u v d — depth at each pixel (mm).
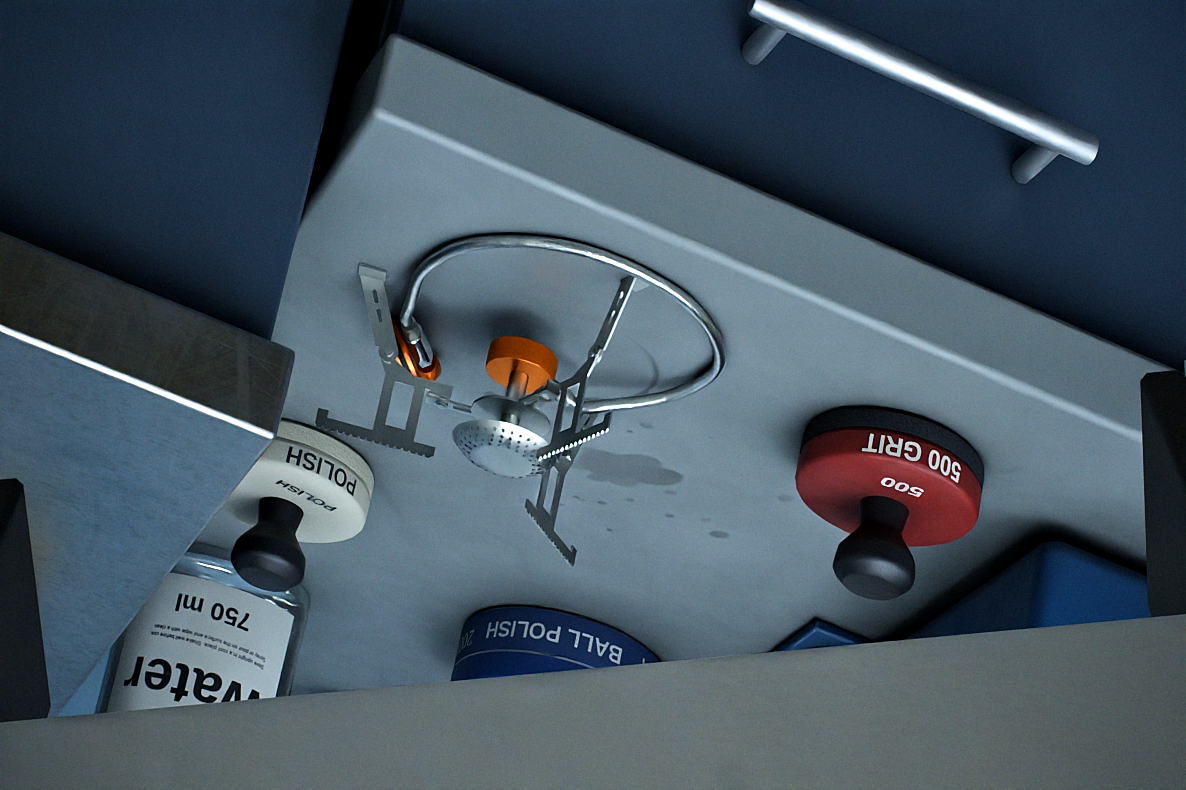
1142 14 1564
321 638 1879
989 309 1466
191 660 1777
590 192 1414
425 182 1427
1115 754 68
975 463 1512
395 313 1533
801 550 1645
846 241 1450
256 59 1425
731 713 72
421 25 1433
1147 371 1485
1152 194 1539
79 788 71
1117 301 1516
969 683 72
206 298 1387
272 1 1434
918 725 70
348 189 1447
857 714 71
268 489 1661
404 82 1398
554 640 1763
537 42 1450
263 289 1397
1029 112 1476
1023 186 1516
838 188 1482
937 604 1661
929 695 72
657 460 1598
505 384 1510
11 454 1428
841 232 1450
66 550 1503
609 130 1425
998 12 1537
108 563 1505
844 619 1701
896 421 1497
